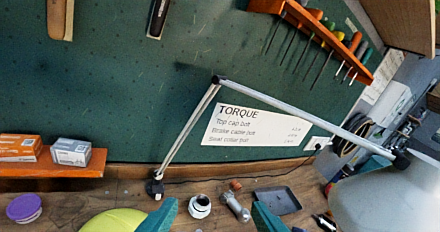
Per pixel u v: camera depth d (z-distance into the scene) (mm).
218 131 578
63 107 334
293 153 906
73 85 321
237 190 684
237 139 641
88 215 380
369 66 769
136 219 302
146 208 472
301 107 698
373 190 170
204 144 586
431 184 132
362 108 1080
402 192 146
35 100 299
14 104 283
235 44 429
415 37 528
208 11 357
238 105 550
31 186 366
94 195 433
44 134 343
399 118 1915
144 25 321
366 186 181
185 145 554
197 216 488
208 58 423
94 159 391
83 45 291
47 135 348
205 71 440
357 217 162
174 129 502
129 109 410
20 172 275
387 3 447
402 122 2167
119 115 406
